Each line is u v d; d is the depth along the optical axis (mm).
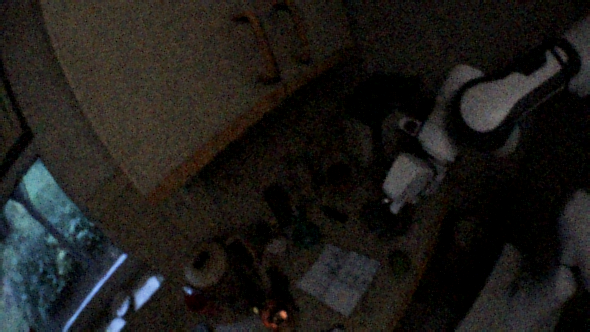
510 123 192
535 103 162
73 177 383
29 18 151
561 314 434
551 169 467
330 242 760
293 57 403
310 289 644
